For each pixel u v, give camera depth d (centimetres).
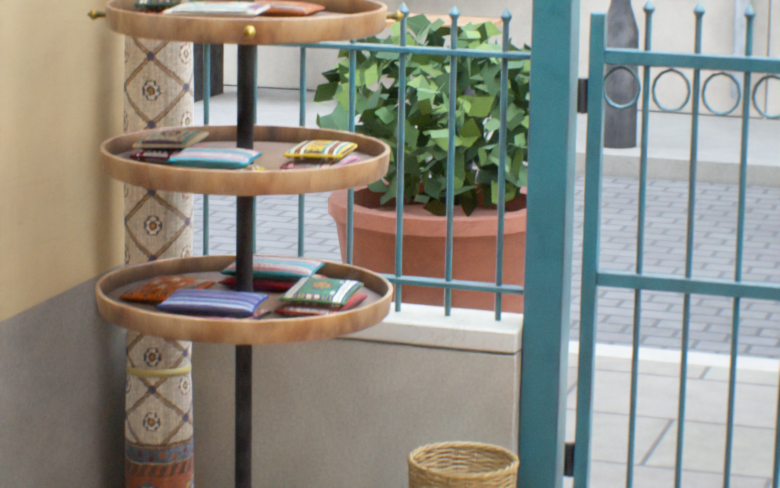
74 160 427.5
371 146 412.7
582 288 433.0
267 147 420.9
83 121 430.1
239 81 399.1
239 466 411.2
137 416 445.5
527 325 435.4
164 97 433.1
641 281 429.1
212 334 380.8
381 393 444.5
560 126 426.8
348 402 447.3
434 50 435.5
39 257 415.8
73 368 433.4
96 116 435.7
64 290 427.2
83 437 439.9
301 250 452.7
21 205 407.2
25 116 406.2
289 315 396.1
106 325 447.0
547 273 432.3
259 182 377.0
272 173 377.0
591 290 432.5
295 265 417.7
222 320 380.1
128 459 449.1
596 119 426.7
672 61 420.2
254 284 416.3
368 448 447.4
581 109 427.8
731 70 416.6
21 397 412.3
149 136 405.1
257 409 454.3
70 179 426.4
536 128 428.4
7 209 401.9
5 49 396.7
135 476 447.8
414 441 443.8
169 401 444.2
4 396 405.6
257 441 455.5
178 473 447.5
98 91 435.8
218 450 458.8
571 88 426.8
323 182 381.1
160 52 431.6
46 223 417.7
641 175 426.4
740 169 419.7
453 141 438.4
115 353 452.2
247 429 410.1
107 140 406.9
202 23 374.0
